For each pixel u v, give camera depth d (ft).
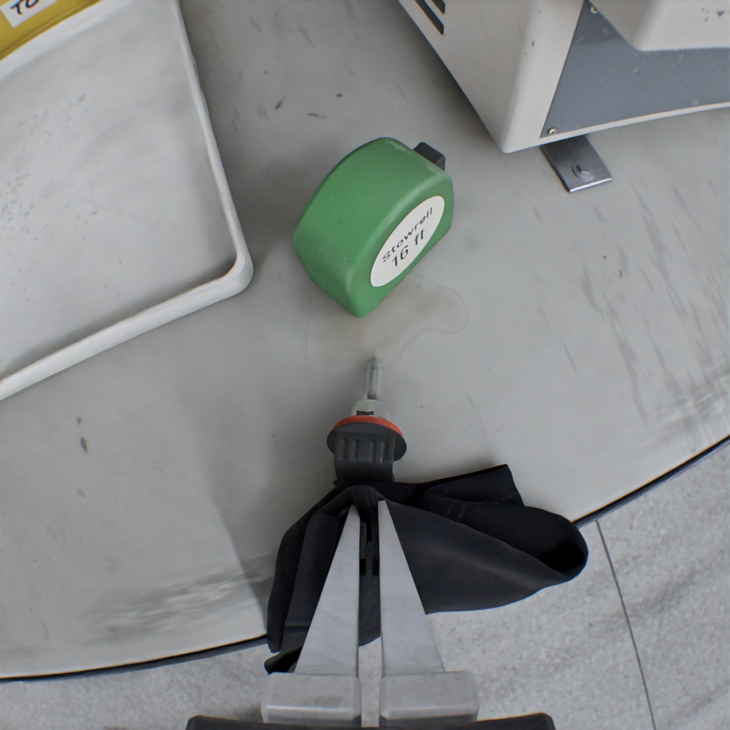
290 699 0.285
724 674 3.076
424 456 0.785
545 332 0.815
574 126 0.772
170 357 0.844
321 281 0.770
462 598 0.748
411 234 0.715
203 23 1.027
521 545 0.714
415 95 0.931
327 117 0.930
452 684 0.296
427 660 0.330
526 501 0.760
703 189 0.858
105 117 0.963
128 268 0.872
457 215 0.868
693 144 0.882
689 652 3.175
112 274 0.872
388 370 0.817
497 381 0.803
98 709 3.340
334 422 0.804
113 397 0.835
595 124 0.781
